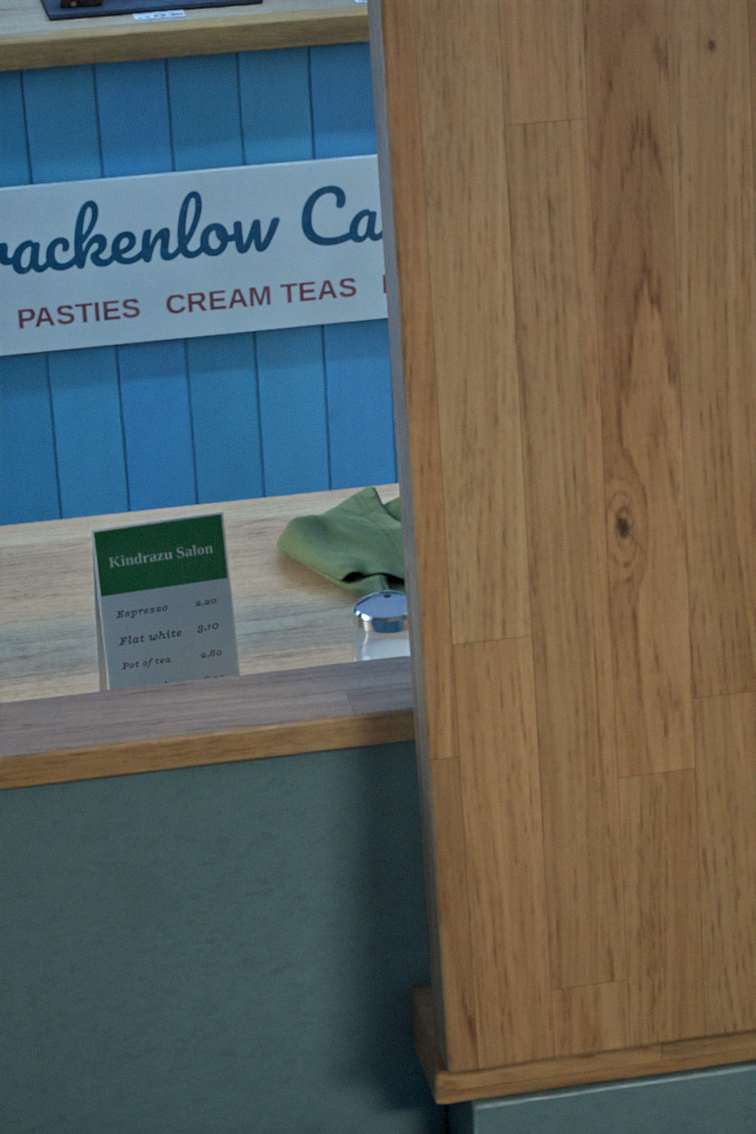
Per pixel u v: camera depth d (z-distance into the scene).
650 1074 1.631
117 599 2.272
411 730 1.582
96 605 2.294
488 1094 1.615
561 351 1.468
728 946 1.569
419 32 1.415
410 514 1.479
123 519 2.801
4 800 1.563
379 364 4.258
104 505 4.261
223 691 1.606
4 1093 1.632
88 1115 1.648
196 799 1.584
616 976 1.561
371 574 2.611
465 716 1.508
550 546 1.493
